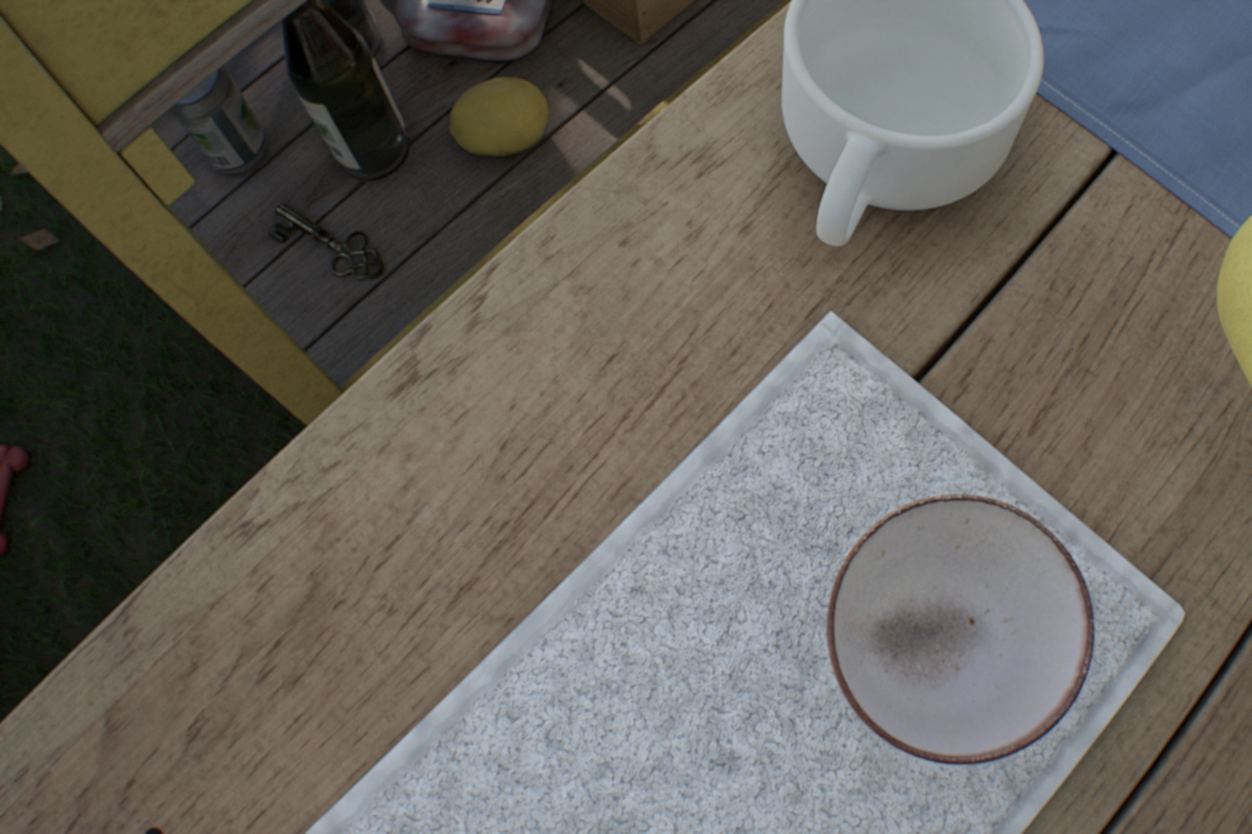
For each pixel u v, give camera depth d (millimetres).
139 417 1237
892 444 368
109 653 331
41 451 1212
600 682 331
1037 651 307
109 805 307
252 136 970
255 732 322
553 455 370
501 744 321
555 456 369
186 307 608
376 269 956
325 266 957
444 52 1050
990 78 422
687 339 390
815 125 374
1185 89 443
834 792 315
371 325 931
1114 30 457
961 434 370
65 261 1315
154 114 499
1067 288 400
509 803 312
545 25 1084
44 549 1154
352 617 342
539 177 1001
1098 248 408
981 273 403
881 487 361
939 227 412
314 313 935
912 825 310
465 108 952
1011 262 406
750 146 428
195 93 893
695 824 311
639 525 355
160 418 1237
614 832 309
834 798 315
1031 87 365
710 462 365
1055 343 390
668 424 375
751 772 318
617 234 409
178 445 1222
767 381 379
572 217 412
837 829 310
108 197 503
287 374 744
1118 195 419
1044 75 445
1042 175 423
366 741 323
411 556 352
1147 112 437
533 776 317
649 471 367
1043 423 376
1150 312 396
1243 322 306
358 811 309
